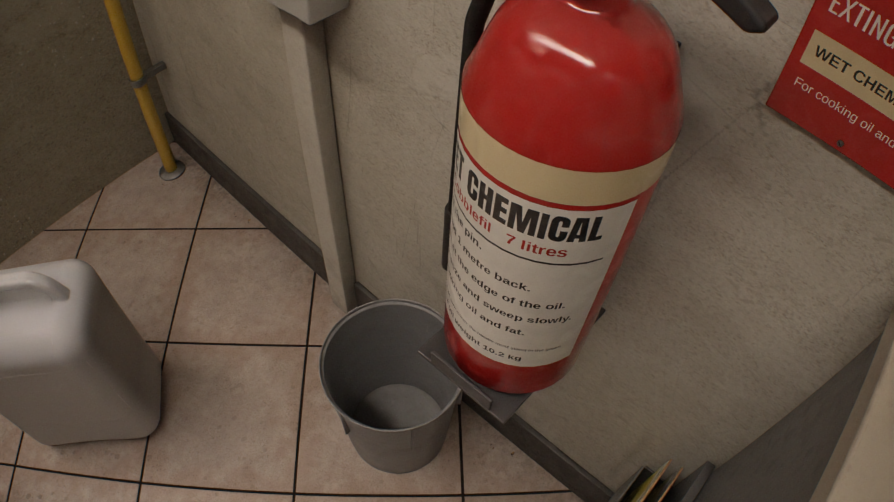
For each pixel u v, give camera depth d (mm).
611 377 764
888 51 310
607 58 319
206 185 1444
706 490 651
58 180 1294
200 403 1114
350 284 1179
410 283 1020
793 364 527
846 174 386
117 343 906
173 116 1449
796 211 435
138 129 1415
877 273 409
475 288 493
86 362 804
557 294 458
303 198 1131
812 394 505
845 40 327
